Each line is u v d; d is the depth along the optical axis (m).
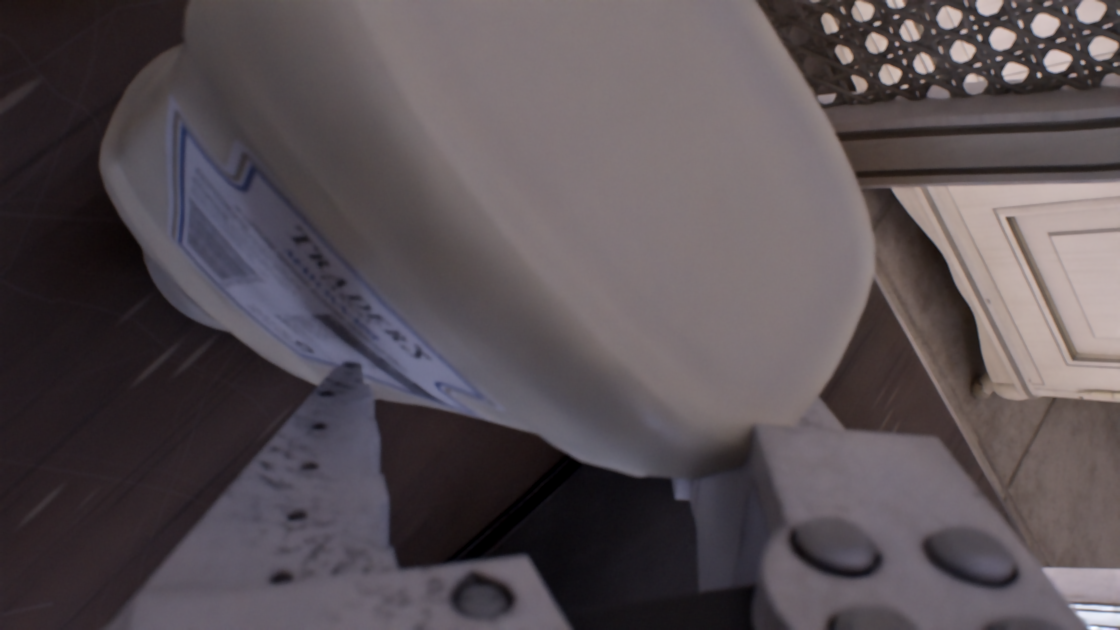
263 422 0.199
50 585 0.175
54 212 0.176
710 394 0.079
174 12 0.188
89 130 0.179
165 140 0.107
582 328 0.072
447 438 0.225
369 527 0.078
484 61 0.067
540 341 0.073
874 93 0.387
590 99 0.072
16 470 0.172
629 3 0.075
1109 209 1.231
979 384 1.676
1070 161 0.343
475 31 0.066
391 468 0.217
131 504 0.184
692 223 0.079
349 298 0.101
